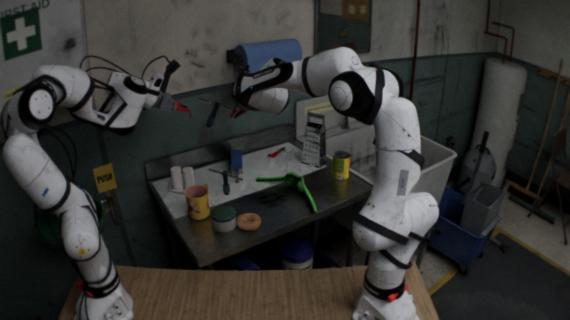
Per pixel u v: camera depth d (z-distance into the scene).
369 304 0.971
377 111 0.794
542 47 2.575
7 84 0.929
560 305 1.781
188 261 1.900
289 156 1.781
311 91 0.968
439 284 2.139
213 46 1.516
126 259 1.667
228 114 1.697
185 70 1.489
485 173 2.746
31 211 1.284
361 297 0.987
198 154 1.667
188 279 1.154
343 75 0.798
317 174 1.632
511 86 2.632
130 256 1.673
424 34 2.287
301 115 1.923
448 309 1.943
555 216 2.679
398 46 2.180
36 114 0.666
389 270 0.906
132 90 1.024
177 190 1.470
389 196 0.820
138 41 1.317
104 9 1.178
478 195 2.154
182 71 1.483
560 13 2.282
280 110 1.163
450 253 2.216
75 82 0.819
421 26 2.238
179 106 1.231
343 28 1.855
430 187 1.783
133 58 1.334
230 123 1.723
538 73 2.679
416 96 2.486
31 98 0.654
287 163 1.719
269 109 1.153
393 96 0.821
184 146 1.630
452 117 2.919
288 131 1.918
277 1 1.594
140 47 1.333
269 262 1.968
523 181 3.133
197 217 1.320
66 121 1.262
